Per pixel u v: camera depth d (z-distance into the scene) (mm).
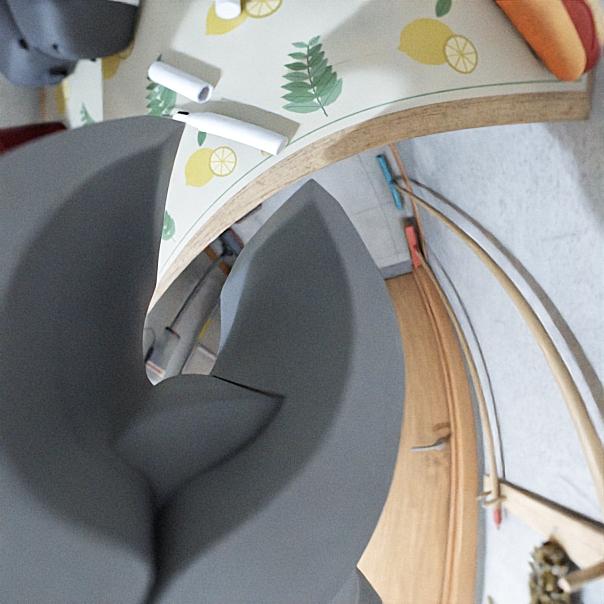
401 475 435
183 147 80
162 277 201
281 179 109
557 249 71
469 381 463
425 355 733
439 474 355
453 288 600
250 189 116
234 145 87
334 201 55
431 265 885
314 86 53
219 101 57
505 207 148
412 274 1078
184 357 813
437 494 299
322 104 63
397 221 870
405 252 1006
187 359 749
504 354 247
